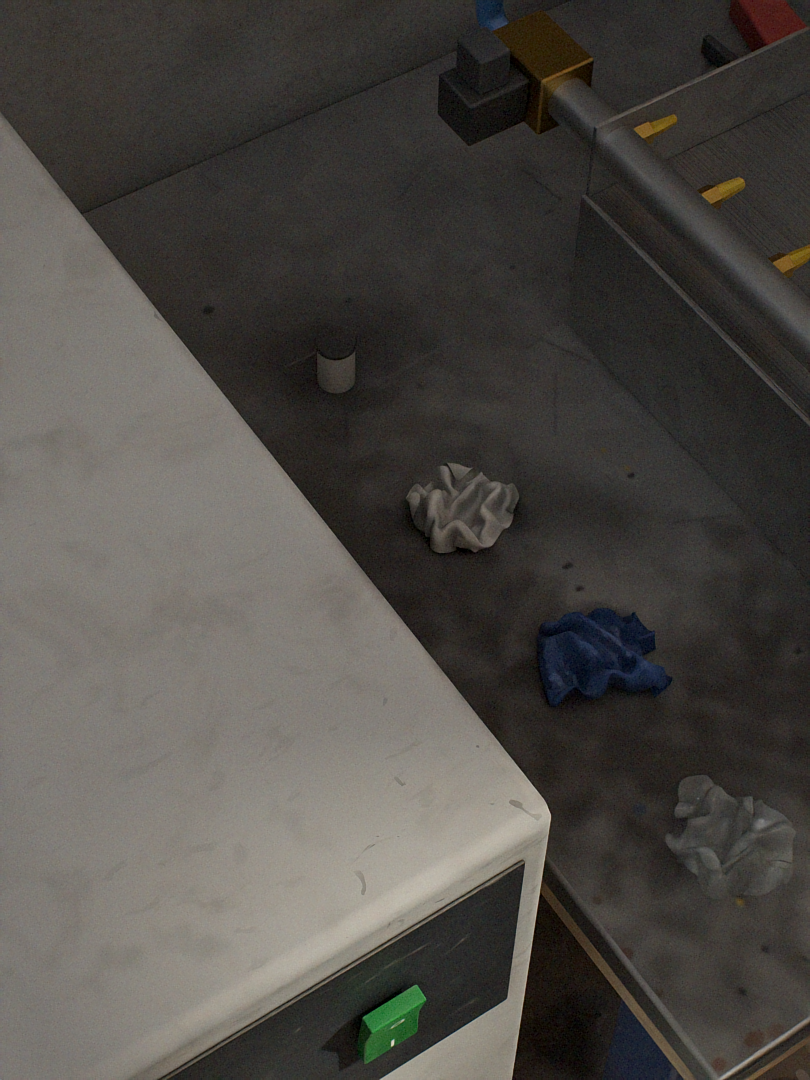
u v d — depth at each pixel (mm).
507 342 1215
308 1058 751
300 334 1216
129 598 778
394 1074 826
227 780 733
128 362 847
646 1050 1122
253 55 1265
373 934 709
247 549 792
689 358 1118
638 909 1002
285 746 742
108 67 1203
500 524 1129
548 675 1064
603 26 1381
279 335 1215
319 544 794
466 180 1294
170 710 750
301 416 1180
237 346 1210
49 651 764
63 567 786
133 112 1240
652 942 992
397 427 1176
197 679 758
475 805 729
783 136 1170
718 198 1092
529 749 1053
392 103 1334
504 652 1087
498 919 763
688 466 1163
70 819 723
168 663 761
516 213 1277
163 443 822
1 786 730
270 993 694
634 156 1098
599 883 1010
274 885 709
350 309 1228
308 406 1184
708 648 1091
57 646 765
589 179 1130
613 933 994
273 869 713
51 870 711
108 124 1236
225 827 722
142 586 781
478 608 1104
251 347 1209
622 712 1067
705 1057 958
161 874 711
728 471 1138
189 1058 692
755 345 1077
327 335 1171
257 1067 728
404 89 1342
